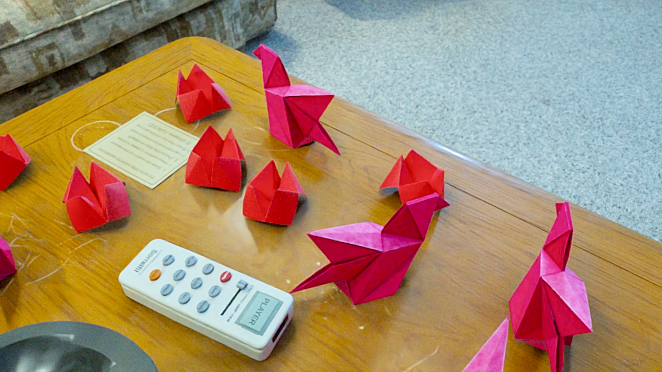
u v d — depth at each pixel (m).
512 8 2.082
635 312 0.506
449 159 0.658
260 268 0.521
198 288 0.469
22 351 0.320
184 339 0.461
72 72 1.183
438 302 0.503
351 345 0.465
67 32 1.064
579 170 1.379
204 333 0.460
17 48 1.003
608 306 0.509
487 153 1.412
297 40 1.808
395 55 1.767
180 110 0.705
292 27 1.874
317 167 0.635
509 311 0.499
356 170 0.634
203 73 0.700
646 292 0.524
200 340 0.461
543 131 1.496
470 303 0.504
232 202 0.585
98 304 0.483
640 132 1.517
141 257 0.491
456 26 1.944
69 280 0.500
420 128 1.478
